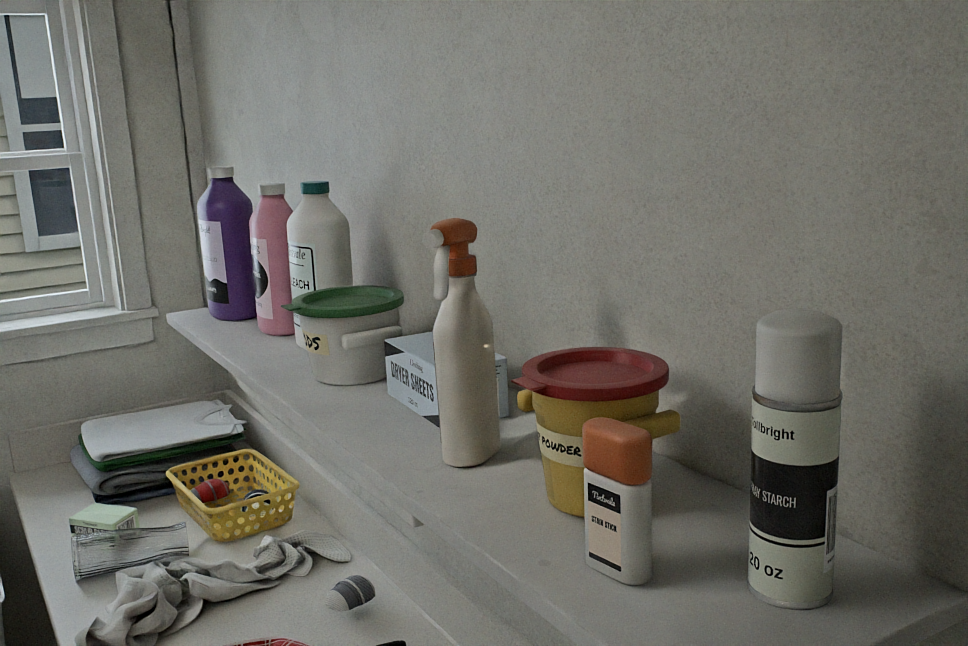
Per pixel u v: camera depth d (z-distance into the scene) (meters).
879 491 0.786
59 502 2.123
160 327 2.435
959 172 0.682
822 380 0.675
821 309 0.808
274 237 1.554
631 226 1.007
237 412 2.456
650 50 0.938
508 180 1.200
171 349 2.460
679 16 0.897
